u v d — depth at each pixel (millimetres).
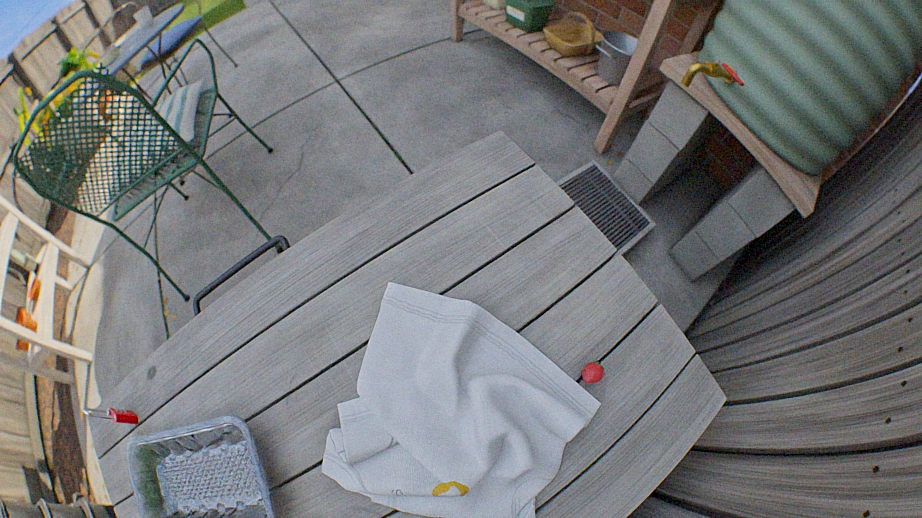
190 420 290
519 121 1252
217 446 283
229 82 1463
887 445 82
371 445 278
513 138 1210
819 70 288
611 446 307
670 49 1000
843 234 396
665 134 778
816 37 247
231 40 1756
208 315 347
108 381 756
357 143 1193
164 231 1037
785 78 374
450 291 368
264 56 1559
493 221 406
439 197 419
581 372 334
